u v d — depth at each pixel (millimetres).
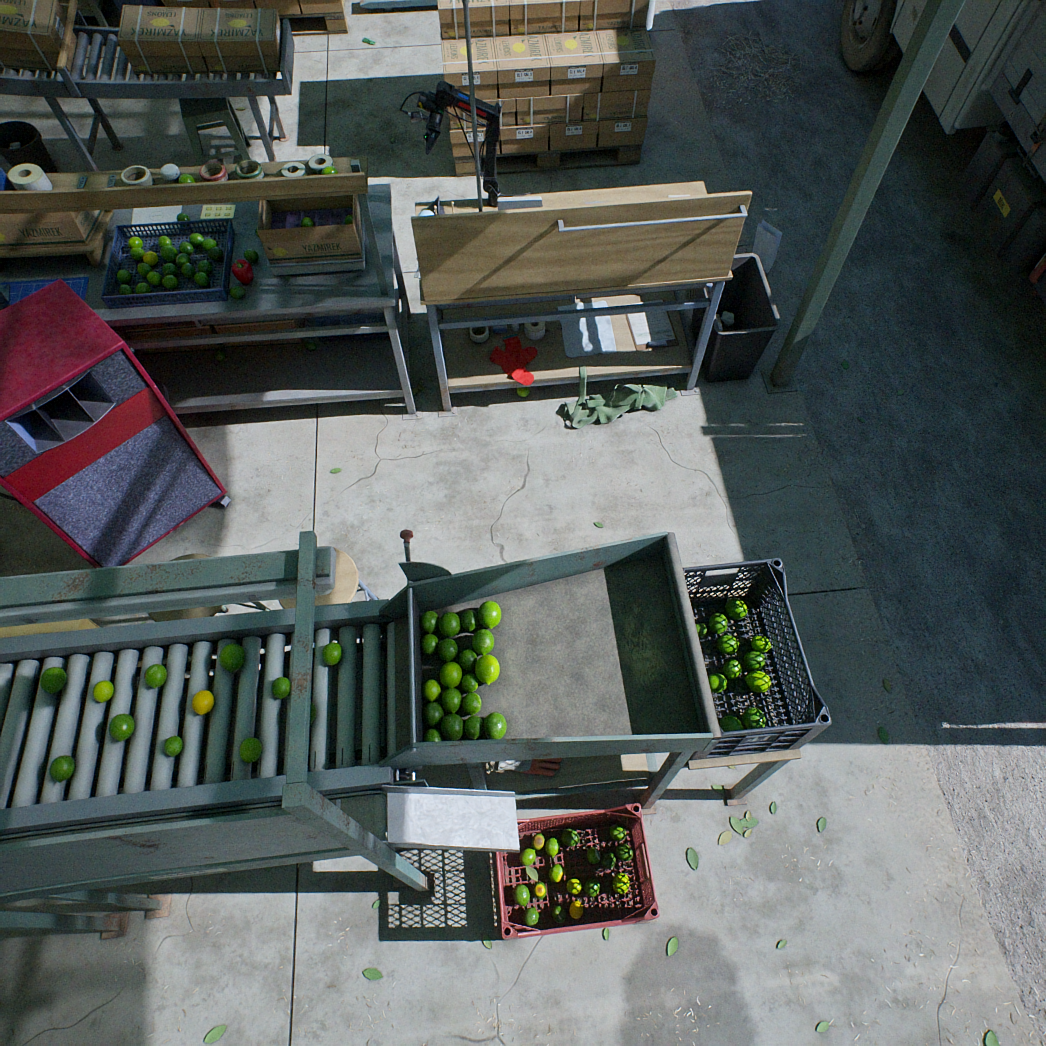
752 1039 2749
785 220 4781
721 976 2839
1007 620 3508
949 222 4769
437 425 4038
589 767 2856
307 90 5416
